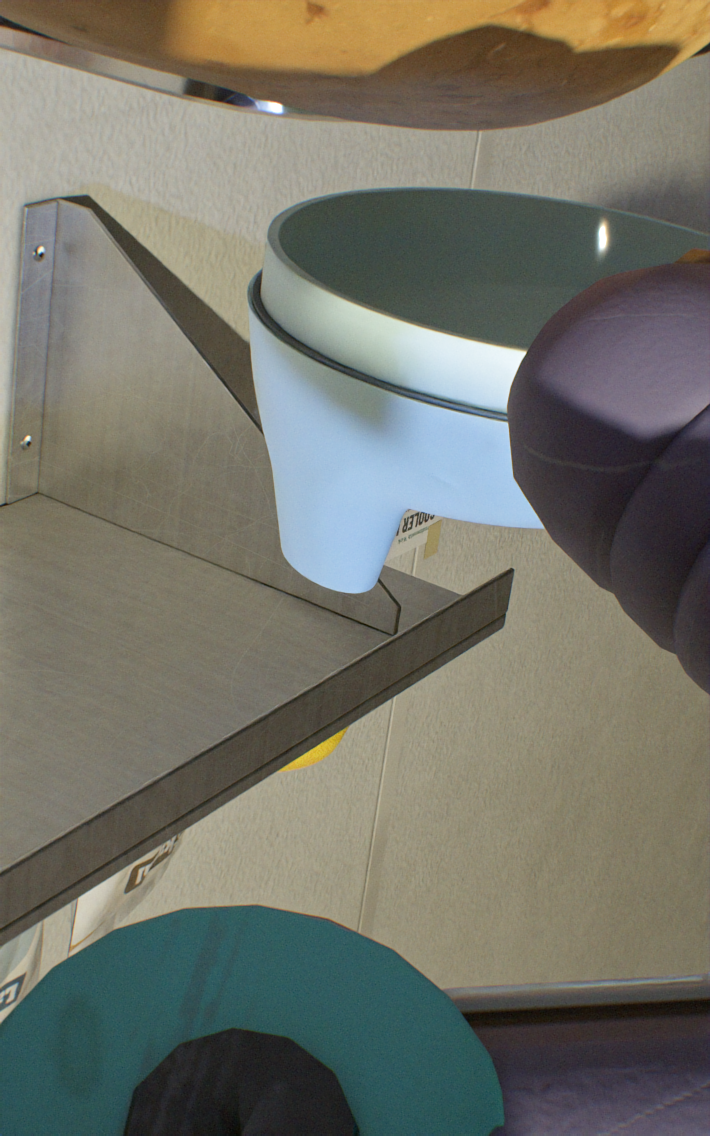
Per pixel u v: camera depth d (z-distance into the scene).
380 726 1.870
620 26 0.135
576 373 0.095
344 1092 0.056
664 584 0.092
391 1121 0.056
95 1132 0.055
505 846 2.235
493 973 2.332
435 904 2.119
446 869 2.113
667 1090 0.057
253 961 0.058
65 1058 0.056
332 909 1.910
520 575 2.030
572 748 2.313
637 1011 0.060
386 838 1.954
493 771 2.136
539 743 2.221
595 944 2.615
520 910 2.340
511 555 1.995
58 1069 0.056
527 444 0.097
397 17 0.128
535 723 2.192
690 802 2.766
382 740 1.883
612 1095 0.057
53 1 0.130
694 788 2.760
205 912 0.059
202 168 1.362
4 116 1.182
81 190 1.263
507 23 0.131
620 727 2.427
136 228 1.322
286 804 1.762
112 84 1.255
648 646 2.419
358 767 1.859
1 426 1.271
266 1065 0.056
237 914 0.059
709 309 0.095
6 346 1.250
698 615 0.091
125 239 1.316
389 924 2.034
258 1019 0.057
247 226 1.428
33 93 1.197
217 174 1.378
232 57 0.134
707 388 0.092
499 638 2.036
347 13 0.127
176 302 1.386
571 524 0.096
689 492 0.091
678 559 0.091
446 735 2.003
